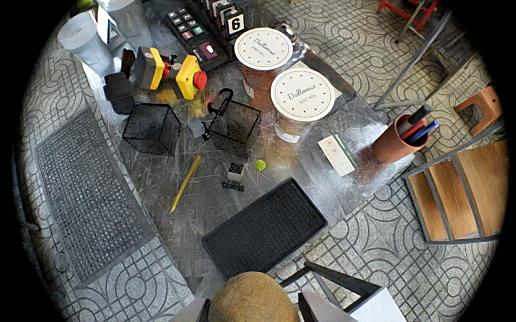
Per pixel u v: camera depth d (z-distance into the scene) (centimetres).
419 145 39.4
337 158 46.2
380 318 43.9
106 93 43.2
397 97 162.9
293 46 55.0
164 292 117.7
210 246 39.7
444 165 117.6
